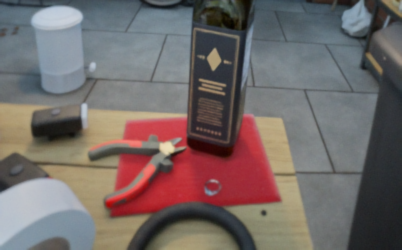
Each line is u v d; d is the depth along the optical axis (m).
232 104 0.422
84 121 0.465
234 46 0.394
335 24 3.024
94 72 2.028
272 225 0.379
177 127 0.508
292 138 1.666
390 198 0.491
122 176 0.419
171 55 2.282
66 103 1.749
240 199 0.404
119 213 0.372
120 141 0.456
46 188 0.284
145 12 2.898
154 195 0.398
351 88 2.116
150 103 1.813
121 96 1.845
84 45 2.306
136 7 2.980
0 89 1.793
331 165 1.529
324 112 1.872
